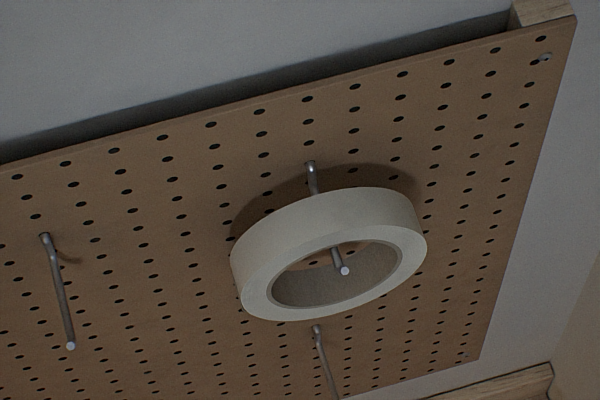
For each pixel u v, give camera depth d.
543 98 0.830
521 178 0.931
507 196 0.952
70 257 0.840
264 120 0.756
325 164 0.826
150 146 0.746
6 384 1.001
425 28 0.767
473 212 0.960
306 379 1.190
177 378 1.093
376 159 0.840
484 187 0.926
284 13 0.712
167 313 0.965
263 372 1.140
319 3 0.713
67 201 0.774
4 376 0.986
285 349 1.104
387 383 1.270
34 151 0.764
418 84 0.770
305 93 0.743
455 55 0.752
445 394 1.441
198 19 0.695
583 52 0.846
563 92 0.888
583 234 1.138
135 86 0.734
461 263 1.043
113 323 0.954
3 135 0.739
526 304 1.261
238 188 0.822
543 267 1.183
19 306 0.884
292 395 1.220
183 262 0.895
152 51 0.709
